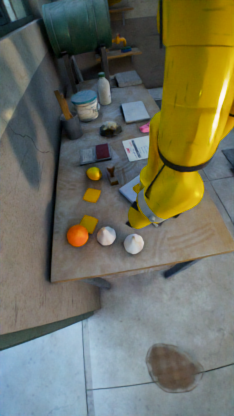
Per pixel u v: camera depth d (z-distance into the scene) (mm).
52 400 866
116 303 1139
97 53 1512
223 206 1438
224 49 110
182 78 137
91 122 868
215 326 987
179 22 111
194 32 109
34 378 938
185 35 114
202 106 145
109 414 807
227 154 1758
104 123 777
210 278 1146
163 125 184
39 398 874
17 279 349
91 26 748
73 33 764
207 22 100
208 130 159
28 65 575
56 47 815
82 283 823
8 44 437
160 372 897
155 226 509
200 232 480
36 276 427
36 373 953
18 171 429
